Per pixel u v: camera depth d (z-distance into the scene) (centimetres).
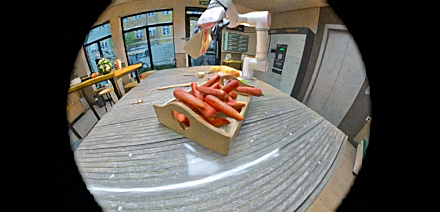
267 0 142.0
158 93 58.3
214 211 13.4
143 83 80.6
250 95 44.3
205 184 18.1
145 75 192.4
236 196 16.0
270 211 12.6
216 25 25.1
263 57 74.5
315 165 19.4
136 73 93.8
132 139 25.8
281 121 37.9
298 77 181.6
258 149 26.5
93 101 175.2
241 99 51.2
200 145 27.3
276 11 183.2
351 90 95.4
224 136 20.9
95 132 24.2
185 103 32.2
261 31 58.2
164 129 31.6
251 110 44.4
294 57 168.4
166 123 31.9
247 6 192.9
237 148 26.9
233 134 23.7
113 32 123.1
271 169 20.9
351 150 82.4
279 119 39.1
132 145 23.9
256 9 201.5
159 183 16.7
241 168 21.7
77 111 111.7
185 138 29.1
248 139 29.8
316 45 136.6
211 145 25.2
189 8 166.9
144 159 21.0
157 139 27.6
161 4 136.7
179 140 28.3
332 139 26.8
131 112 38.9
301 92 209.1
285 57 190.9
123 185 13.7
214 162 23.0
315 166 19.2
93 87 160.1
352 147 86.5
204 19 26.3
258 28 57.1
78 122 108.4
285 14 172.8
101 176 12.9
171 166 20.9
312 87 179.8
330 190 50.7
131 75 212.8
